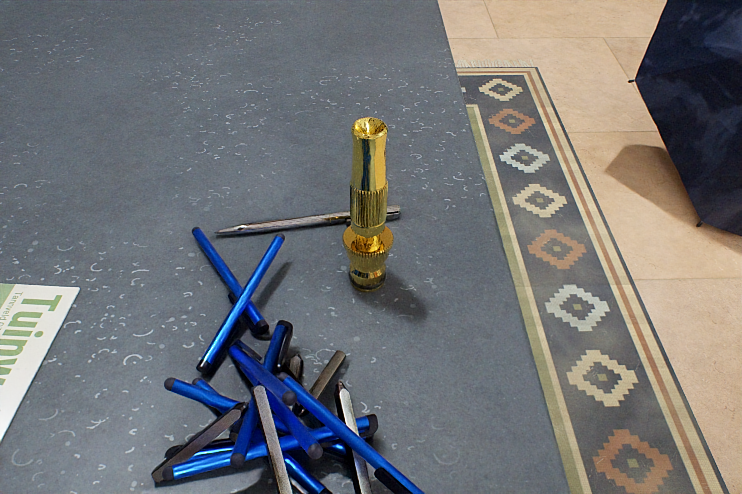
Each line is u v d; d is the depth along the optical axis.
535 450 0.374
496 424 0.385
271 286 0.461
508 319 0.443
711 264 1.622
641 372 1.380
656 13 2.641
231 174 0.551
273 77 0.666
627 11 2.650
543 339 1.438
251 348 0.422
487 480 0.361
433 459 0.369
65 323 0.434
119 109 0.618
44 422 0.381
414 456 0.370
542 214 1.737
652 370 1.384
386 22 0.759
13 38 0.714
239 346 0.414
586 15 2.617
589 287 1.551
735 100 1.611
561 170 1.876
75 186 0.536
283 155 0.571
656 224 1.725
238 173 0.552
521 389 0.403
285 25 0.749
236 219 0.510
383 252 0.431
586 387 1.350
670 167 1.905
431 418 0.388
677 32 1.719
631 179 1.861
